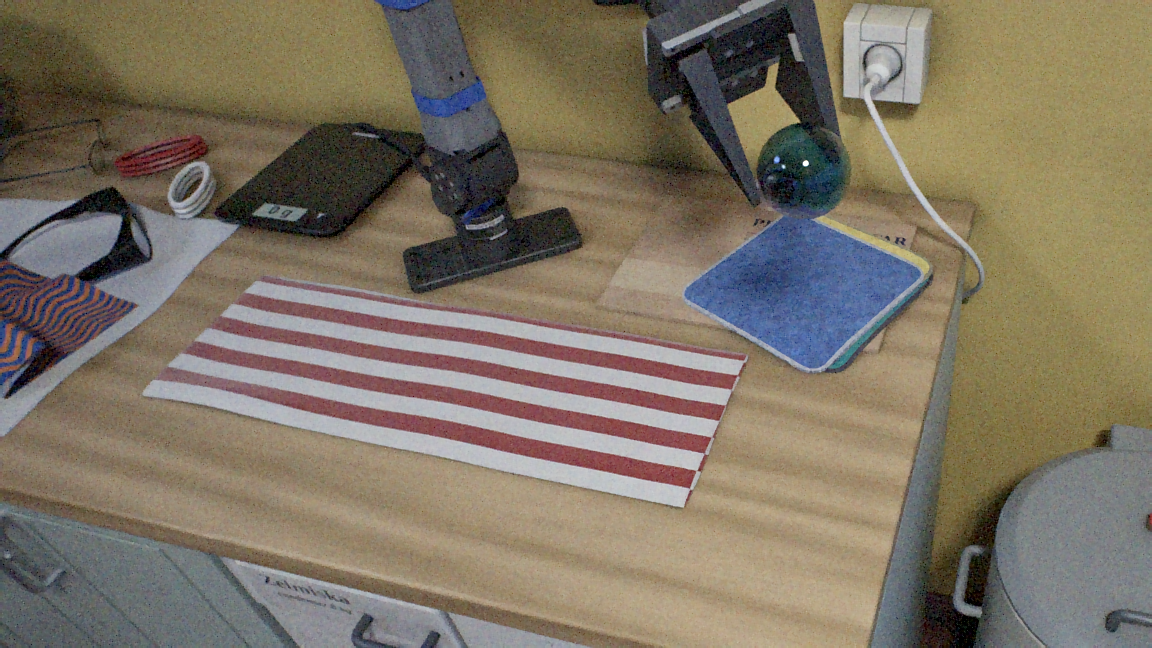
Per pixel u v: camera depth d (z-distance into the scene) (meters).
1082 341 1.167
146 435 0.863
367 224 1.089
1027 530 1.071
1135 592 1.004
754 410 0.851
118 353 0.947
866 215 1.057
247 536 0.775
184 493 0.811
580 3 1.029
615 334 0.928
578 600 0.717
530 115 1.156
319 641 0.956
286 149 1.220
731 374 0.880
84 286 1.003
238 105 1.282
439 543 0.761
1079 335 1.162
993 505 1.439
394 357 0.920
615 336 0.925
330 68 1.191
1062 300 1.132
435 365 0.909
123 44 1.260
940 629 1.684
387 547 0.761
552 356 0.911
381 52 1.151
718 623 0.698
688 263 1.003
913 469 0.823
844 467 0.799
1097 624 0.982
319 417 0.866
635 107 1.105
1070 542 1.054
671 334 0.929
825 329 0.906
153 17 1.212
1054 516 1.081
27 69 1.347
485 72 1.129
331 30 1.148
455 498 0.794
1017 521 1.081
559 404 0.864
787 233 1.020
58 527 0.912
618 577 0.731
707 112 0.566
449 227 1.078
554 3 1.037
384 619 0.850
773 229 1.026
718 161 1.127
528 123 1.166
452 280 0.998
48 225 1.117
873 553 0.736
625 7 1.017
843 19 0.959
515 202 1.108
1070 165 1.004
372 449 0.838
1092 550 1.044
